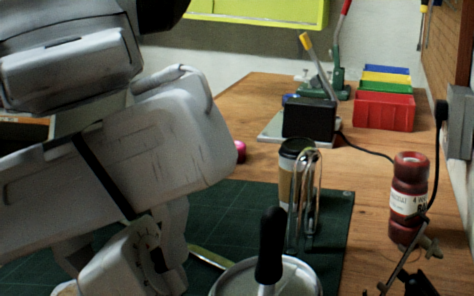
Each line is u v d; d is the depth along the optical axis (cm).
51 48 31.8
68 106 38.2
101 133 35.1
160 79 35.6
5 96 33.6
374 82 146.8
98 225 35.3
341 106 142.1
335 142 112.4
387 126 124.0
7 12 34.5
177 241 35.8
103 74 33.3
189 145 33.4
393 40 222.3
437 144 81.3
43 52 30.7
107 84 36.4
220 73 226.5
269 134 110.6
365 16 222.2
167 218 34.7
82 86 35.3
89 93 35.4
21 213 36.8
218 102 135.7
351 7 222.2
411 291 54.5
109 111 216.4
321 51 223.9
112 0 39.0
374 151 109.1
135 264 34.1
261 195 83.7
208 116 35.0
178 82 35.3
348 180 93.1
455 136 78.2
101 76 33.8
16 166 35.8
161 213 34.8
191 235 70.7
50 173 36.6
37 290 58.7
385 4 221.5
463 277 67.3
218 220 75.0
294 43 224.3
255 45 225.1
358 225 77.5
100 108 209.5
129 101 228.9
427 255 53.9
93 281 32.9
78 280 33.0
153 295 34.1
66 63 30.4
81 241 37.7
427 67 148.8
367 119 123.6
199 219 75.0
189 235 70.7
